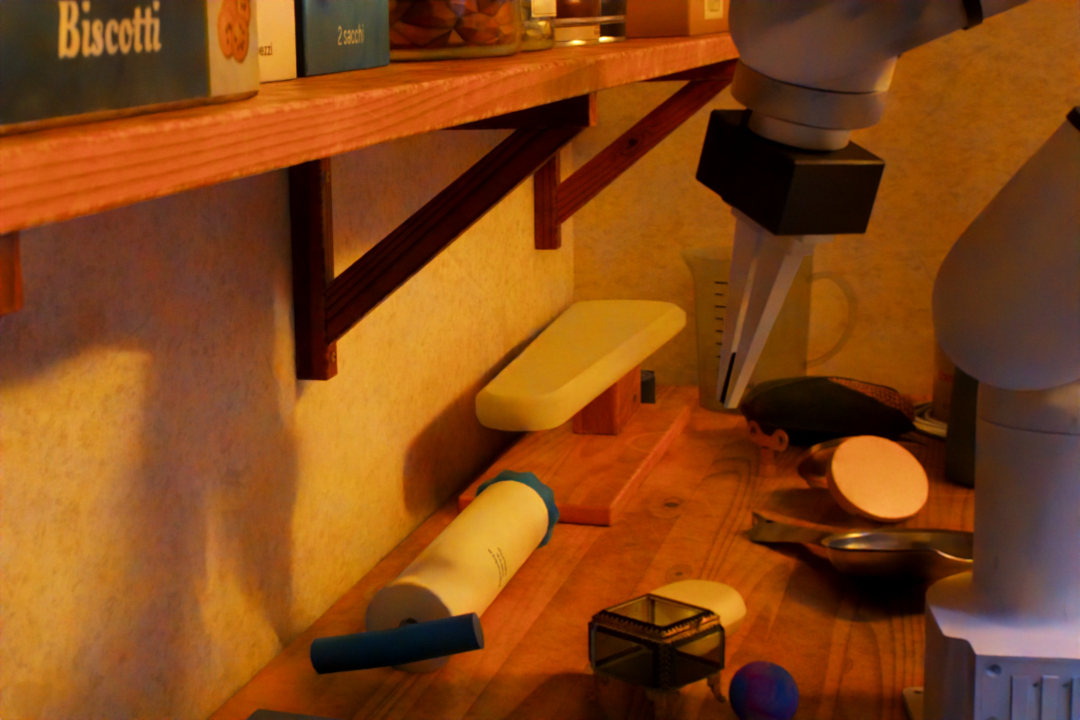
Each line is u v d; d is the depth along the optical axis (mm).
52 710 845
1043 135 1652
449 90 720
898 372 1739
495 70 801
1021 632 863
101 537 888
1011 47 1651
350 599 1196
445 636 1003
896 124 1703
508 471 1279
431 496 1408
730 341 1011
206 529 1006
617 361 1431
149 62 523
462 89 737
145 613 936
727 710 977
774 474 1455
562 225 1806
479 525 1165
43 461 832
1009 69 1655
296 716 984
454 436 1464
